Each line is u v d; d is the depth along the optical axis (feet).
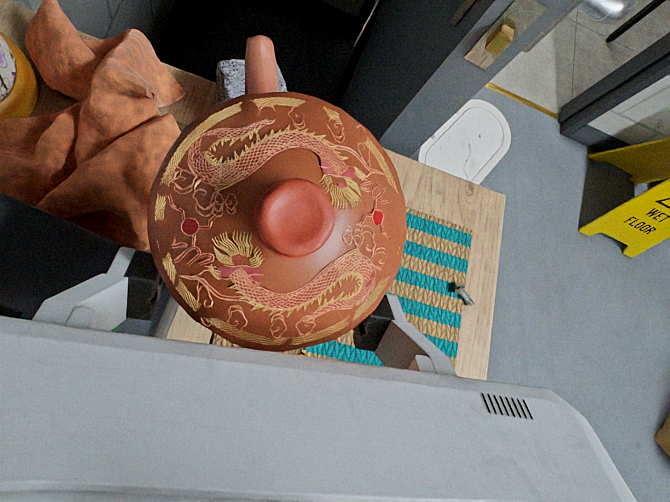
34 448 0.254
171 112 1.129
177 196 0.413
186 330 1.023
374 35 3.418
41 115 1.028
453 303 1.253
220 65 1.031
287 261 0.400
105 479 0.253
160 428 0.287
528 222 5.265
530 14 1.004
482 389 0.415
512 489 0.334
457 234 1.310
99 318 0.420
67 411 0.277
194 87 1.164
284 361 0.368
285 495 0.280
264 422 0.315
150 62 1.098
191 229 0.405
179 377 0.323
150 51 1.112
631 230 5.273
